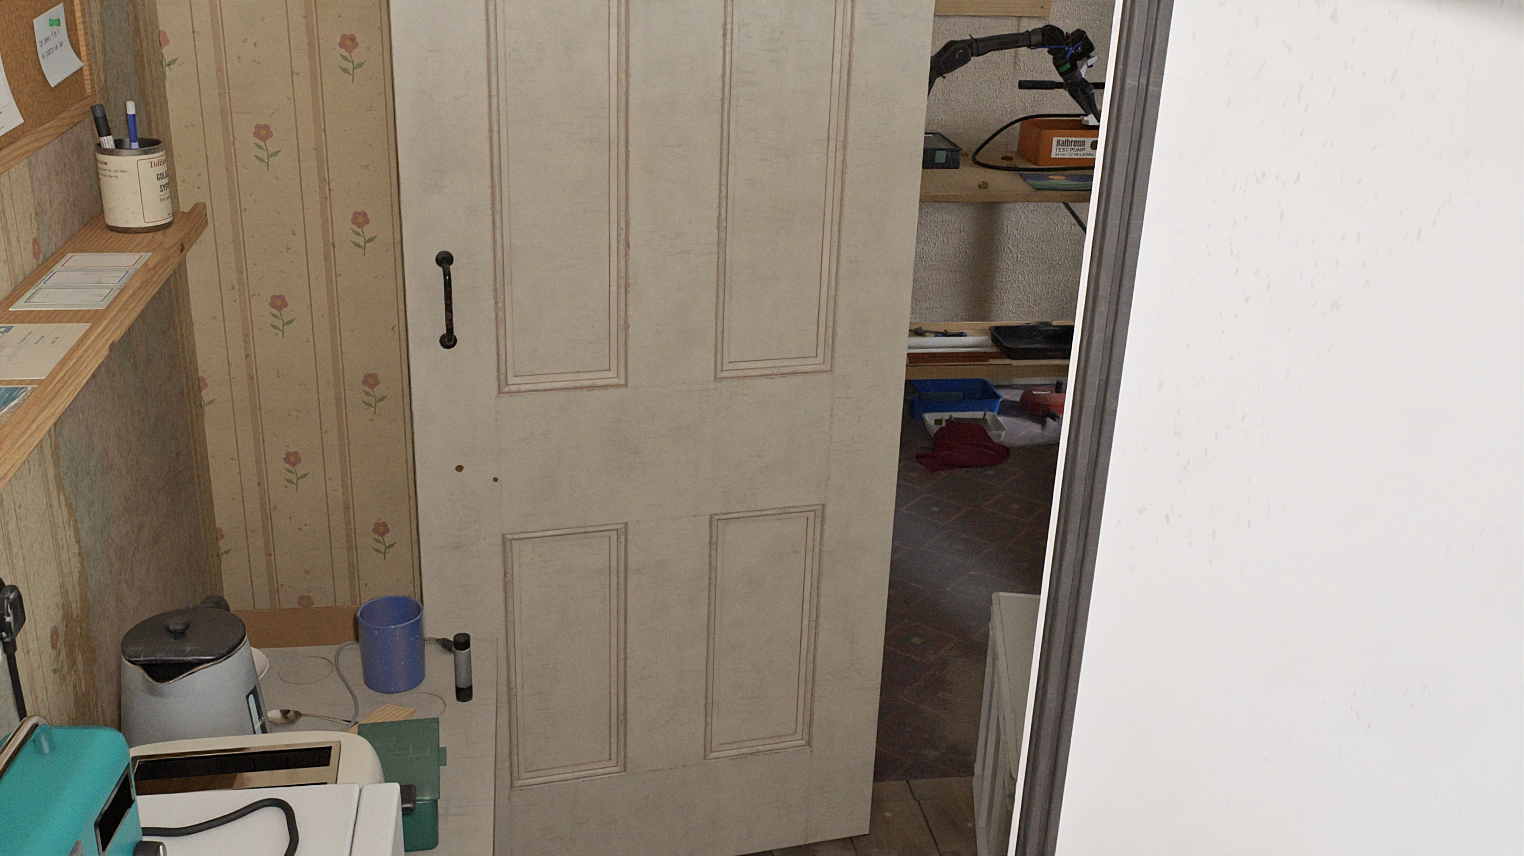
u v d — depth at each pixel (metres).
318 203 2.220
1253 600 0.891
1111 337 0.790
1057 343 4.692
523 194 2.085
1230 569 0.880
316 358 2.310
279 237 2.230
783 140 2.169
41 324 1.368
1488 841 0.990
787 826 2.643
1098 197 0.773
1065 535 0.831
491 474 2.218
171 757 1.344
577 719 2.441
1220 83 0.766
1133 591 0.879
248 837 1.137
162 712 1.448
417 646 1.803
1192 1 0.747
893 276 2.292
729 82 2.103
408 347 2.121
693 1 2.042
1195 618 0.891
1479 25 0.771
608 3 2.021
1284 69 0.767
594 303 2.178
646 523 2.327
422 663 1.823
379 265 2.270
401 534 2.447
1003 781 2.423
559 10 2.005
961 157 4.563
